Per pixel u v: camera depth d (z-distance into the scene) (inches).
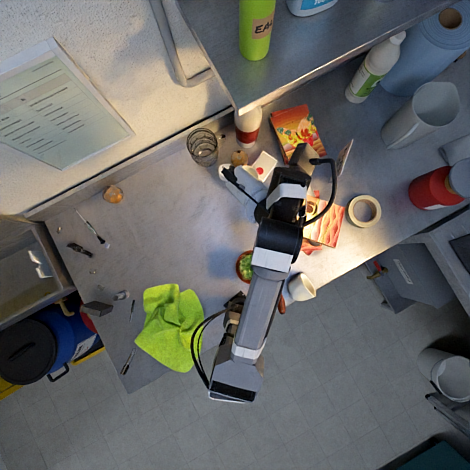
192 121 33.24
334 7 17.44
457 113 36.66
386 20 17.38
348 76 37.08
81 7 15.64
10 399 66.41
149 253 34.71
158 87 24.84
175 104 28.43
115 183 35.25
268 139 36.19
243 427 66.10
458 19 29.07
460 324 68.65
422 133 36.38
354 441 65.94
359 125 36.44
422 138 36.31
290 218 14.76
